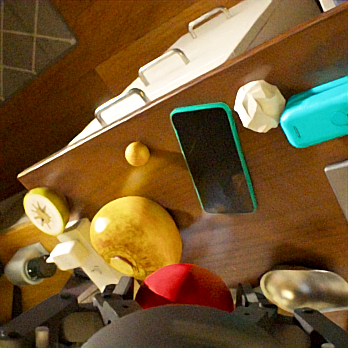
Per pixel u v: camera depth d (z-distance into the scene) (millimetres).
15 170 1951
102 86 1536
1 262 1430
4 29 1540
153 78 913
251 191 594
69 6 1406
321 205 577
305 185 569
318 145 531
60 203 707
